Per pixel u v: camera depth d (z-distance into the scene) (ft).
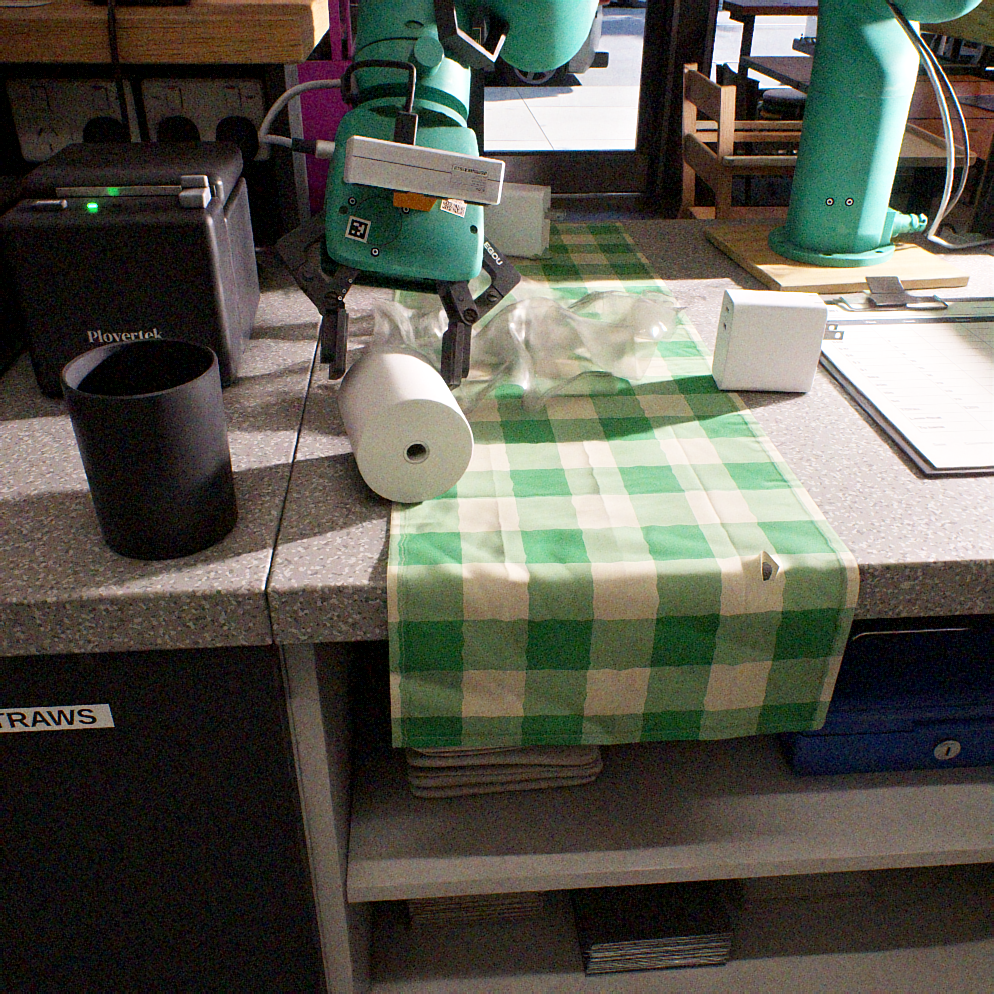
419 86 1.917
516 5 1.963
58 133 3.031
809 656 1.800
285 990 2.302
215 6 3.001
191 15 2.745
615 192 16.042
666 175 15.893
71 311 2.172
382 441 1.805
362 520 1.849
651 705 1.828
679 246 3.407
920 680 2.518
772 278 2.992
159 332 2.221
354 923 2.496
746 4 13.847
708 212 8.465
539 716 1.824
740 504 1.906
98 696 1.780
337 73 9.191
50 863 2.005
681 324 2.746
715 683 1.808
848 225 3.062
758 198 10.085
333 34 9.013
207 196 2.149
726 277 3.117
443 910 3.065
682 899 3.047
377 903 3.202
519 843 2.390
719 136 7.138
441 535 1.801
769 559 1.734
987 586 1.783
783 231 3.322
